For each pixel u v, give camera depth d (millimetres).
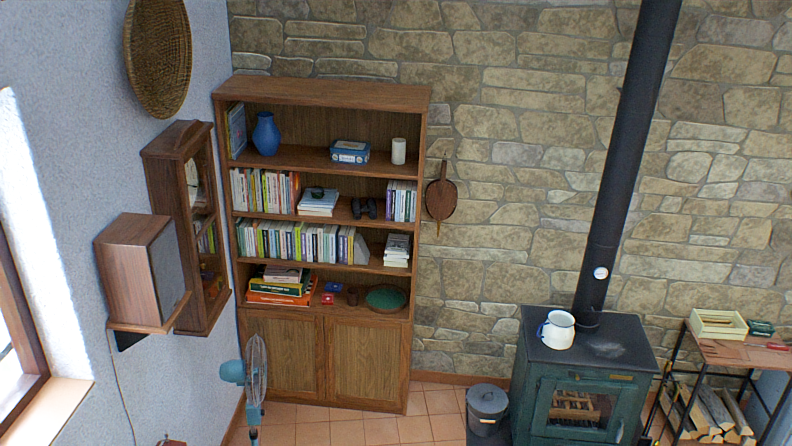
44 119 1625
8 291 1771
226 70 2962
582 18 2749
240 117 2989
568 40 2807
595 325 3121
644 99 2511
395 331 3336
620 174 2689
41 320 1878
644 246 3295
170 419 2621
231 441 3458
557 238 3322
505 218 3293
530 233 3330
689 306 3471
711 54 2775
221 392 3274
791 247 3216
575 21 2757
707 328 3276
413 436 3539
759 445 3423
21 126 1549
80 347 1919
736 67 2786
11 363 1988
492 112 3014
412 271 3144
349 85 2910
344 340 3404
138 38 2070
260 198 3063
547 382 2983
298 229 3129
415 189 2989
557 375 2996
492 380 3863
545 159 3112
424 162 3044
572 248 3349
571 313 3162
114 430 2138
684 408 3384
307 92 2794
